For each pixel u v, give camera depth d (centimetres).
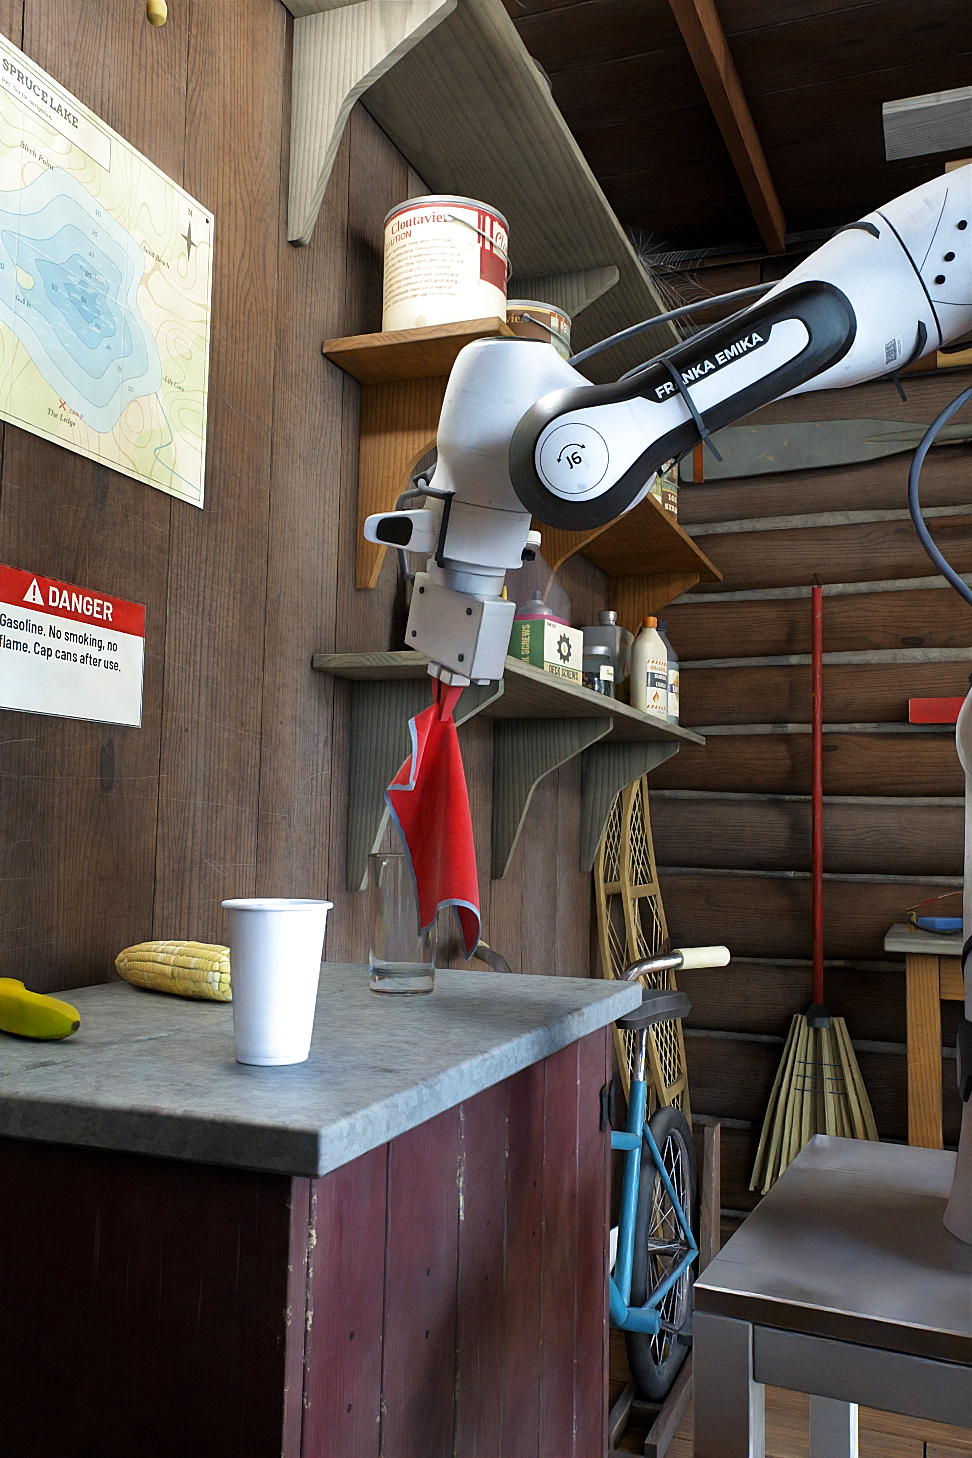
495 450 93.9
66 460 108.0
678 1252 220.3
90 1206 65.6
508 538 96.5
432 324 151.9
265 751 138.5
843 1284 72.0
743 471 286.1
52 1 107.3
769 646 288.7
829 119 244.6
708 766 289.1
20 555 102.5
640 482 85.4
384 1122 65.5
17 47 103.2
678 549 251.4
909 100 188.2
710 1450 70.4
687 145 254.3
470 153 174.4
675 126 246.1
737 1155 280.0
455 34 148.8
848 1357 67.8
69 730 107.9
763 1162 275.1
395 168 173.3
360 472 161.0
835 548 283.4
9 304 101.5
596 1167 113.4
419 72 156.2
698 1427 70.7
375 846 156.3
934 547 81.6
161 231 121.2
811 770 280.9
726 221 293.5
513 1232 92.0
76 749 108.7
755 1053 282.1
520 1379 93.1
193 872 125.2
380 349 149.9
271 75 141.8
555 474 84.6
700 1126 286.8
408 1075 72.2
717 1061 283.8
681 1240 221.6
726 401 83.5
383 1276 71.0
